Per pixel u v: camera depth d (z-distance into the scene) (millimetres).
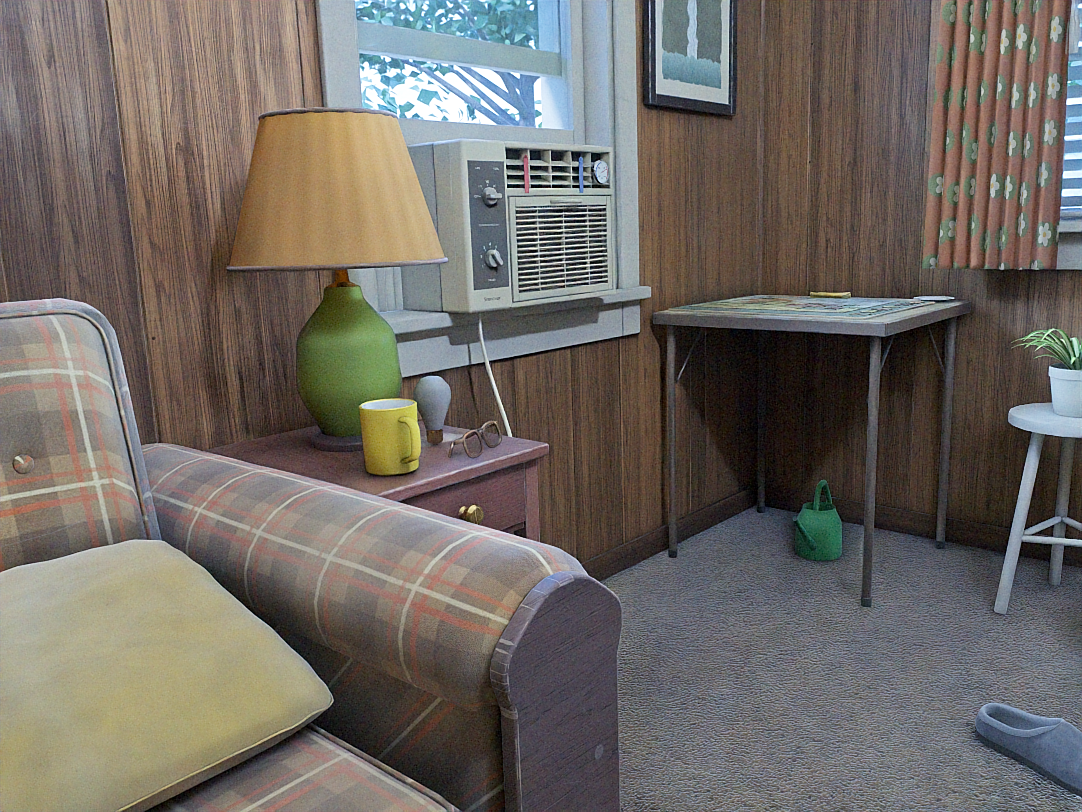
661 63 2359
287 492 1102
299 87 1617
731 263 2740
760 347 2779
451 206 1804
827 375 2766
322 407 1438
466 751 860
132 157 1418
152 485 1245
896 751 1611
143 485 1163
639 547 2524
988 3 2190
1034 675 1852
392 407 1360
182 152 1475
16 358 1047
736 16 2571
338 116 1325
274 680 895
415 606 866
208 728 828
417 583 879
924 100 2449
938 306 2305
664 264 2488
